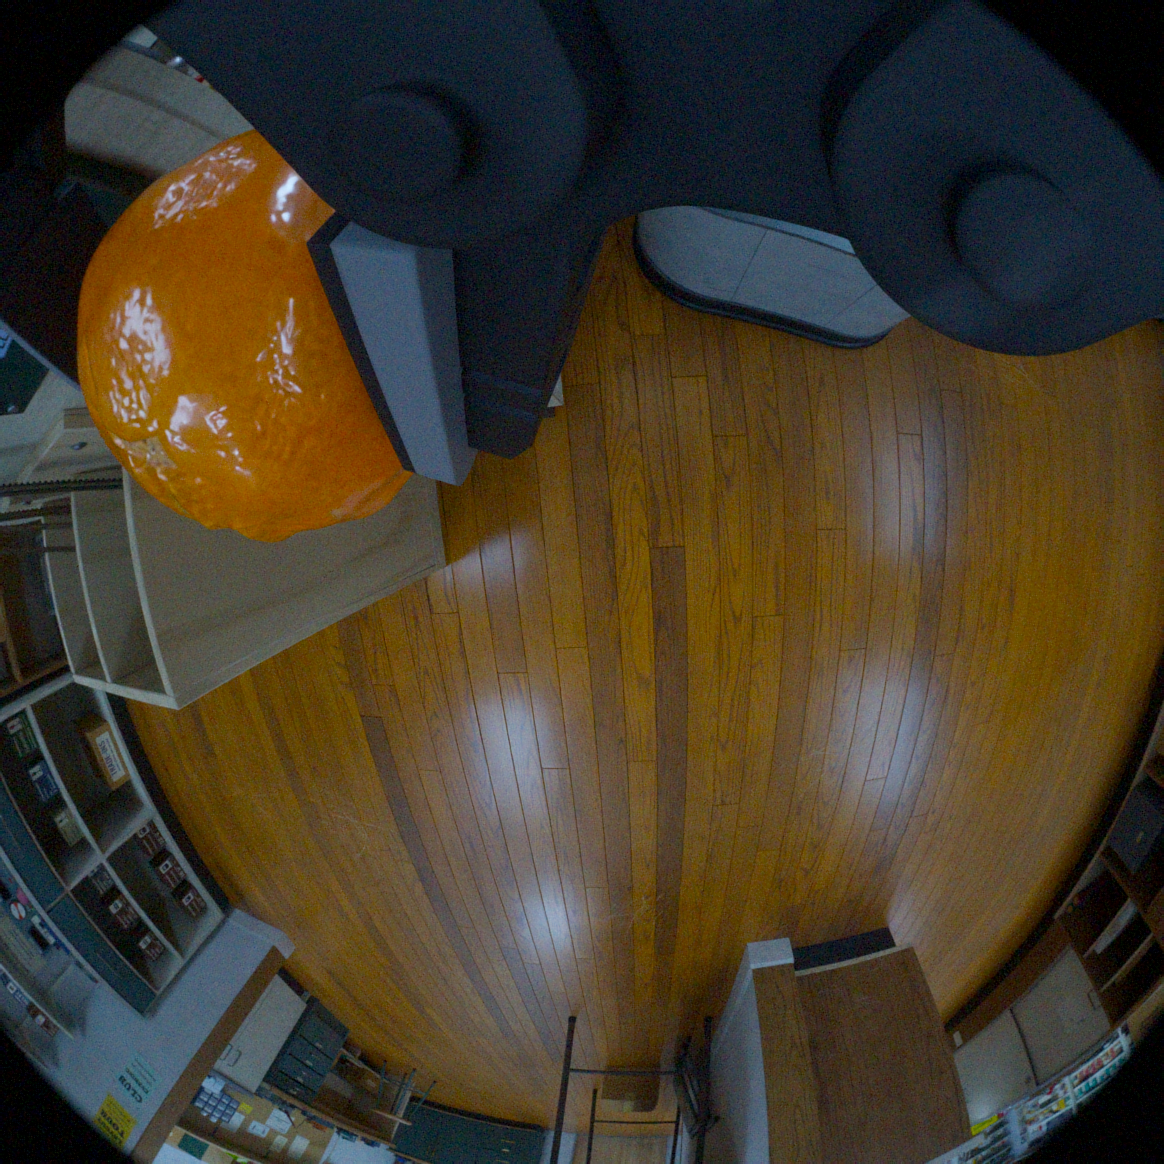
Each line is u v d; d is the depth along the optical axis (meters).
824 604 0.710
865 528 0.667
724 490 0.688
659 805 0.852
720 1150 0.583
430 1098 2.246
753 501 0.686
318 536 0.441
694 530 0.711
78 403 0.140
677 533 0.716
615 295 0.629
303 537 0.416
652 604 0.754
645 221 0.463
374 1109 1.374
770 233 0.343
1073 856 0.764
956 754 0.740
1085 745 0.672
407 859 1.006
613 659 0.784
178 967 0.884
